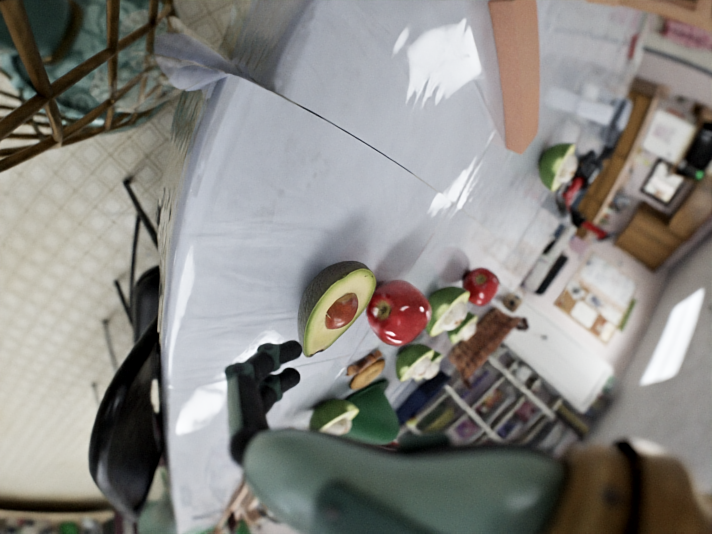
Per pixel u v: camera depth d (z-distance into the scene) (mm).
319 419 414
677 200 1842
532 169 419
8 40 99
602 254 2909
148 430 371
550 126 364
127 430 271
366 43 130
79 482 1068
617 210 2604
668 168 1648
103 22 255
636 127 1585
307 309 204
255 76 144
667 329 1682
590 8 222
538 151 390
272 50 131
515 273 945
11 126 57
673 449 749
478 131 250
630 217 2607
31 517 684
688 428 737
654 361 1604
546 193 584
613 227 2961
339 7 107
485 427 2189
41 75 58
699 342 1075
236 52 199
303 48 114
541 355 2355
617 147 1902
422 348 508
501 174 346
